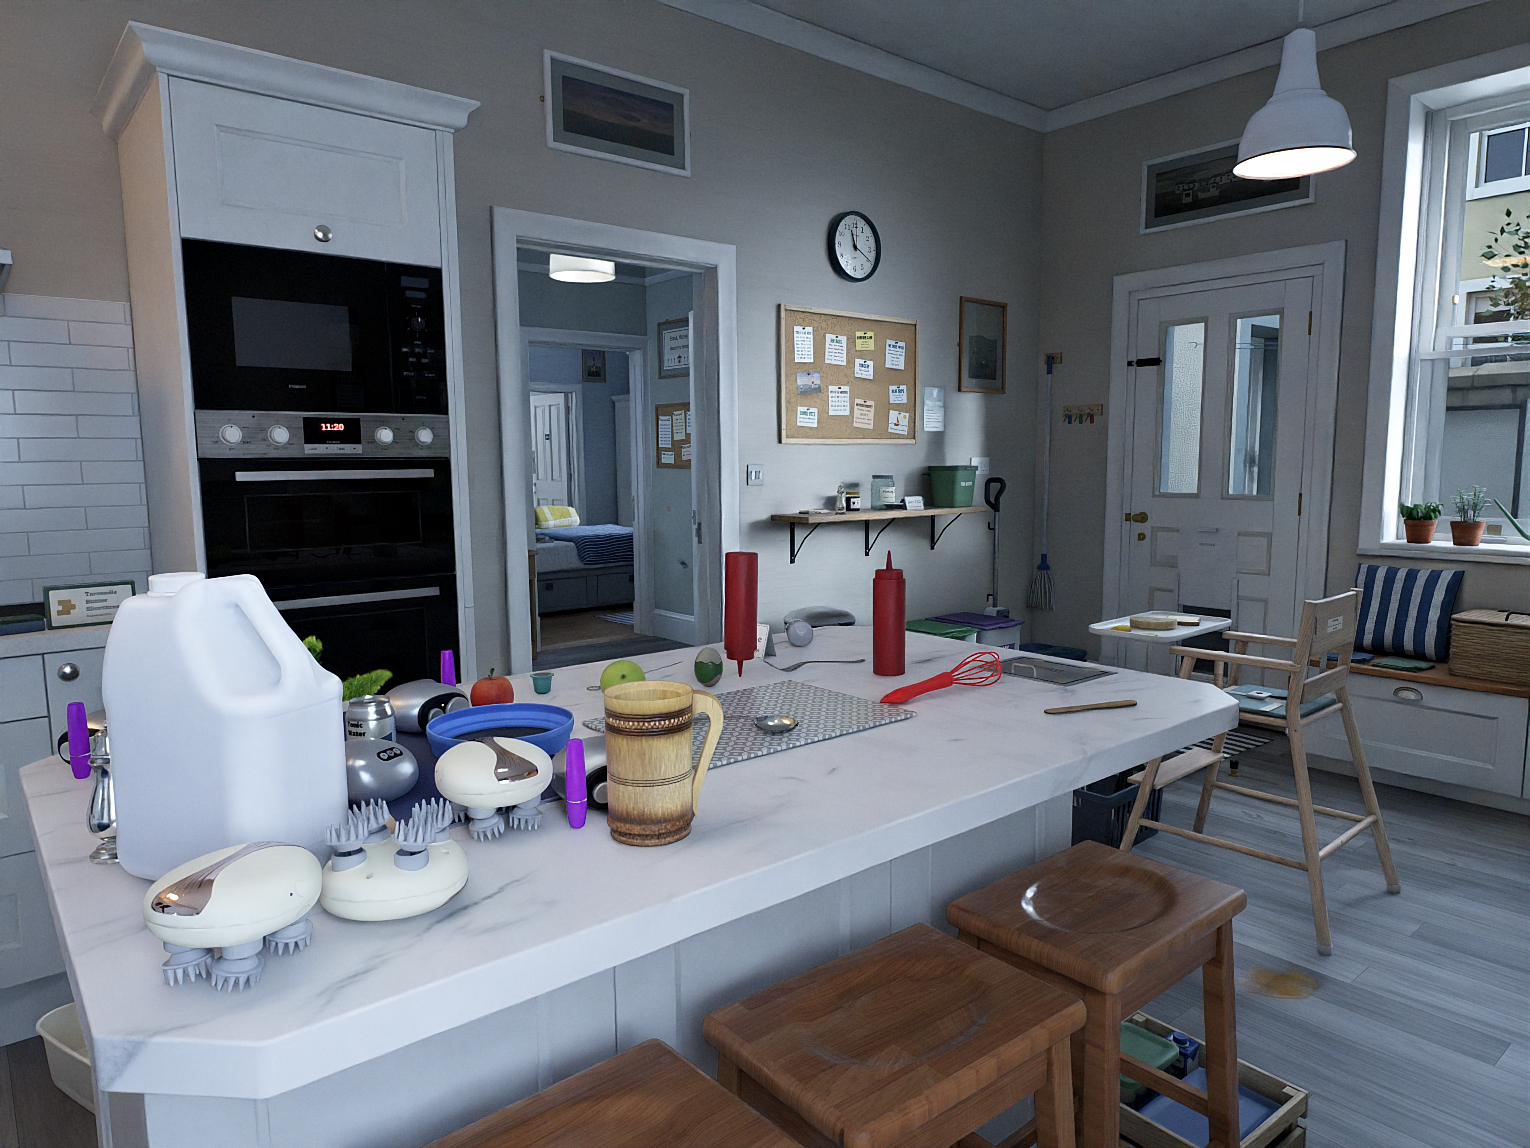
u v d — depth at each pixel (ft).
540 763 3.198
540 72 11.143
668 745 3.057
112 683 2.742
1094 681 5.286
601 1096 3.219
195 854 2.696
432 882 2.562
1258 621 14.992
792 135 13.532
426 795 3.540
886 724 4.471
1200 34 13.672
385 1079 3.286
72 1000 7.426
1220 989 4.715
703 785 3.660
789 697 4.890
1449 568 12.994
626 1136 3.075
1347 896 9.430
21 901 7.036
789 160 13.537
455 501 8.811
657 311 22.364
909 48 14.069
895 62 14.426
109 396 8.811
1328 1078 6.692
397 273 8.310
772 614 14.064
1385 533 13.620
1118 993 4.075
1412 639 12.831
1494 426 12.967
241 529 7.724
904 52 14.208
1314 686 8.809
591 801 3.359
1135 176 15.846
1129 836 9.642
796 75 13.485
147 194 7.816
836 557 14.773
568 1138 3.068
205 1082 2.084
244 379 7.645
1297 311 14.161
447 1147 2.986
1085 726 4.414
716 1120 3.098
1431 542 13.435
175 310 7.357
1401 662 12.534
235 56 7.308
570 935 2.523
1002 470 17.144
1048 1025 3.612
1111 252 16.273
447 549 8.796
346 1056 2.177
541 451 39.035
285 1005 2.204
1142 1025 6.653
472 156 10.733
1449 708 11.864
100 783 2.981
